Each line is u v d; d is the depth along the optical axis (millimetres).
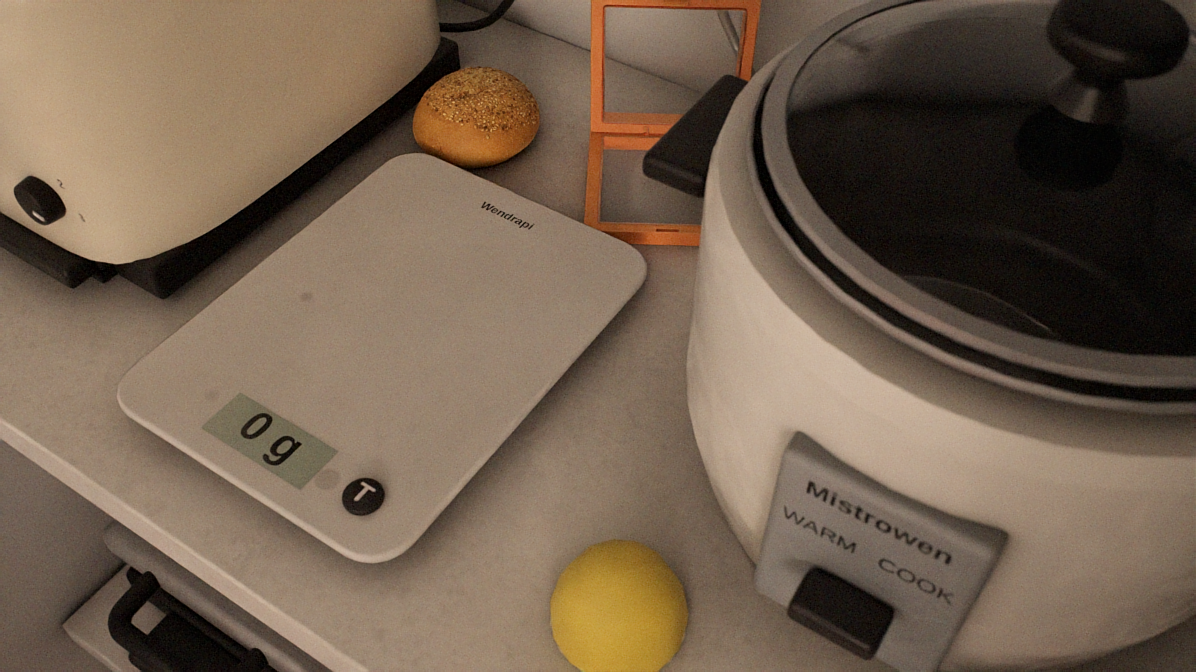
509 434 482
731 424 389
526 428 502
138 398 489
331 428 479
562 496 477
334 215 573
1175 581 343
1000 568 337
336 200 608
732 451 396
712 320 381
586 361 530
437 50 661
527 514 471
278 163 571
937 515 325
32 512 798
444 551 458
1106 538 317
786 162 346
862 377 313
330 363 504
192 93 504
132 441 495
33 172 504
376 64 606
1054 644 368
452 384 496
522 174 624
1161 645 432
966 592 334
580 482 482
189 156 520
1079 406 303
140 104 486
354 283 539
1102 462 294
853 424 324
